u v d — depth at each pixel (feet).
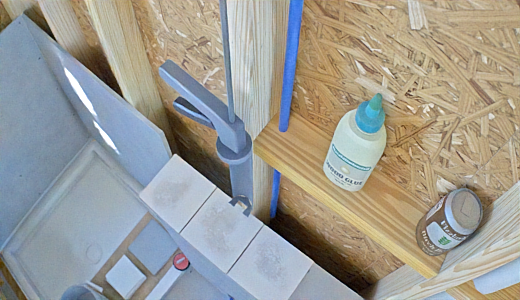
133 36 2.596
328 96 1.752
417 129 1.477
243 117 1.825
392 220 1.746
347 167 1.636
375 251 2.627
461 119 1.256
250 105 1.691
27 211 5.684
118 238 5.869
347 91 1.631
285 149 1.934
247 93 1.630
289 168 1.892
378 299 2.533
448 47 1.088
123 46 2.562
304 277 2.731
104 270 5.590
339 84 1.635
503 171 1.246
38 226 5.900
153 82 3.133
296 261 2.758
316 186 1.839
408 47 1.218
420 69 1.247
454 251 1.569
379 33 1.268
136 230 5.930
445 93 1.234
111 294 5.407
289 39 1.403
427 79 1.255
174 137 3.978
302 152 1.925
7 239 5.482
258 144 1.949
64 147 5.872
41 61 4.519
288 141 1.956
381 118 1.376
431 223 1.495
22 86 4.418
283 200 3.134
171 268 5.453
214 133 3.095
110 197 6.211
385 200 1.797
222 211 2.947
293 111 2.044
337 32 1.413
